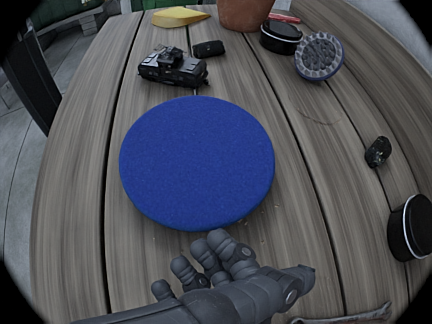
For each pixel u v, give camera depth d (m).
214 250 0.114
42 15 1.463
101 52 0.330
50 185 0.190
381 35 0.235
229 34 0.371
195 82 0.257
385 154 0.218
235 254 0.108
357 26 0.284
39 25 1.562
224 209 0.169
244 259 0.105
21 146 1.162
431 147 0.187
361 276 0.161
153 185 0.175
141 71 0.266
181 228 0.161
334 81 0.319
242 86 0.285
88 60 0.317
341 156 0.236
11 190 0.967
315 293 0.155
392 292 0.145
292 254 0.175
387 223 0.191
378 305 0.139
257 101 0.271
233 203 0.172
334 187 0.214
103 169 0.209
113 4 2.294
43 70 0.452
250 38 0.369
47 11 1.458
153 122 0.210
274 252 0.176
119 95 0.267
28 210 0.926
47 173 0.197
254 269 0.100
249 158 0.195
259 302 0.057
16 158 1.102
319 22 0.396
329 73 0.272
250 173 0.187
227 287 0.063
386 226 0.189
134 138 0.198
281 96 0.282
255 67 0.313
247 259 0.106
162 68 0.253
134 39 0.369
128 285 0.151
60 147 0.217
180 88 0.276
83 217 0.177
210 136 0.205
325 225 0.198
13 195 0.952
